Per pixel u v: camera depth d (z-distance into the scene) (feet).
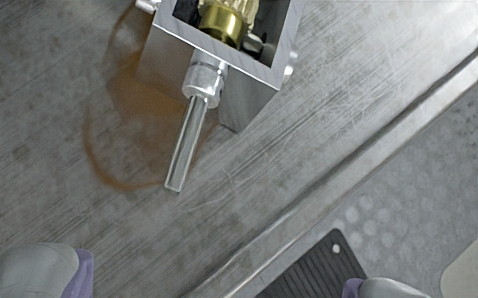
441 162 4.430
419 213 4.335
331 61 1.175
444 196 4.395
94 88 1.073
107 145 1.064
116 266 1.037
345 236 4.196
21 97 1.045
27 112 1.044
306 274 4.086
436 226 4.347
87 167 1.051
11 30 1.059
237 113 1.053
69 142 1.051
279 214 1.109
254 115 1.037
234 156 1.108
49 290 0.326
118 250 1.041
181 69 0.999
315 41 1.174
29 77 1.053
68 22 1.081
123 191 1.058
